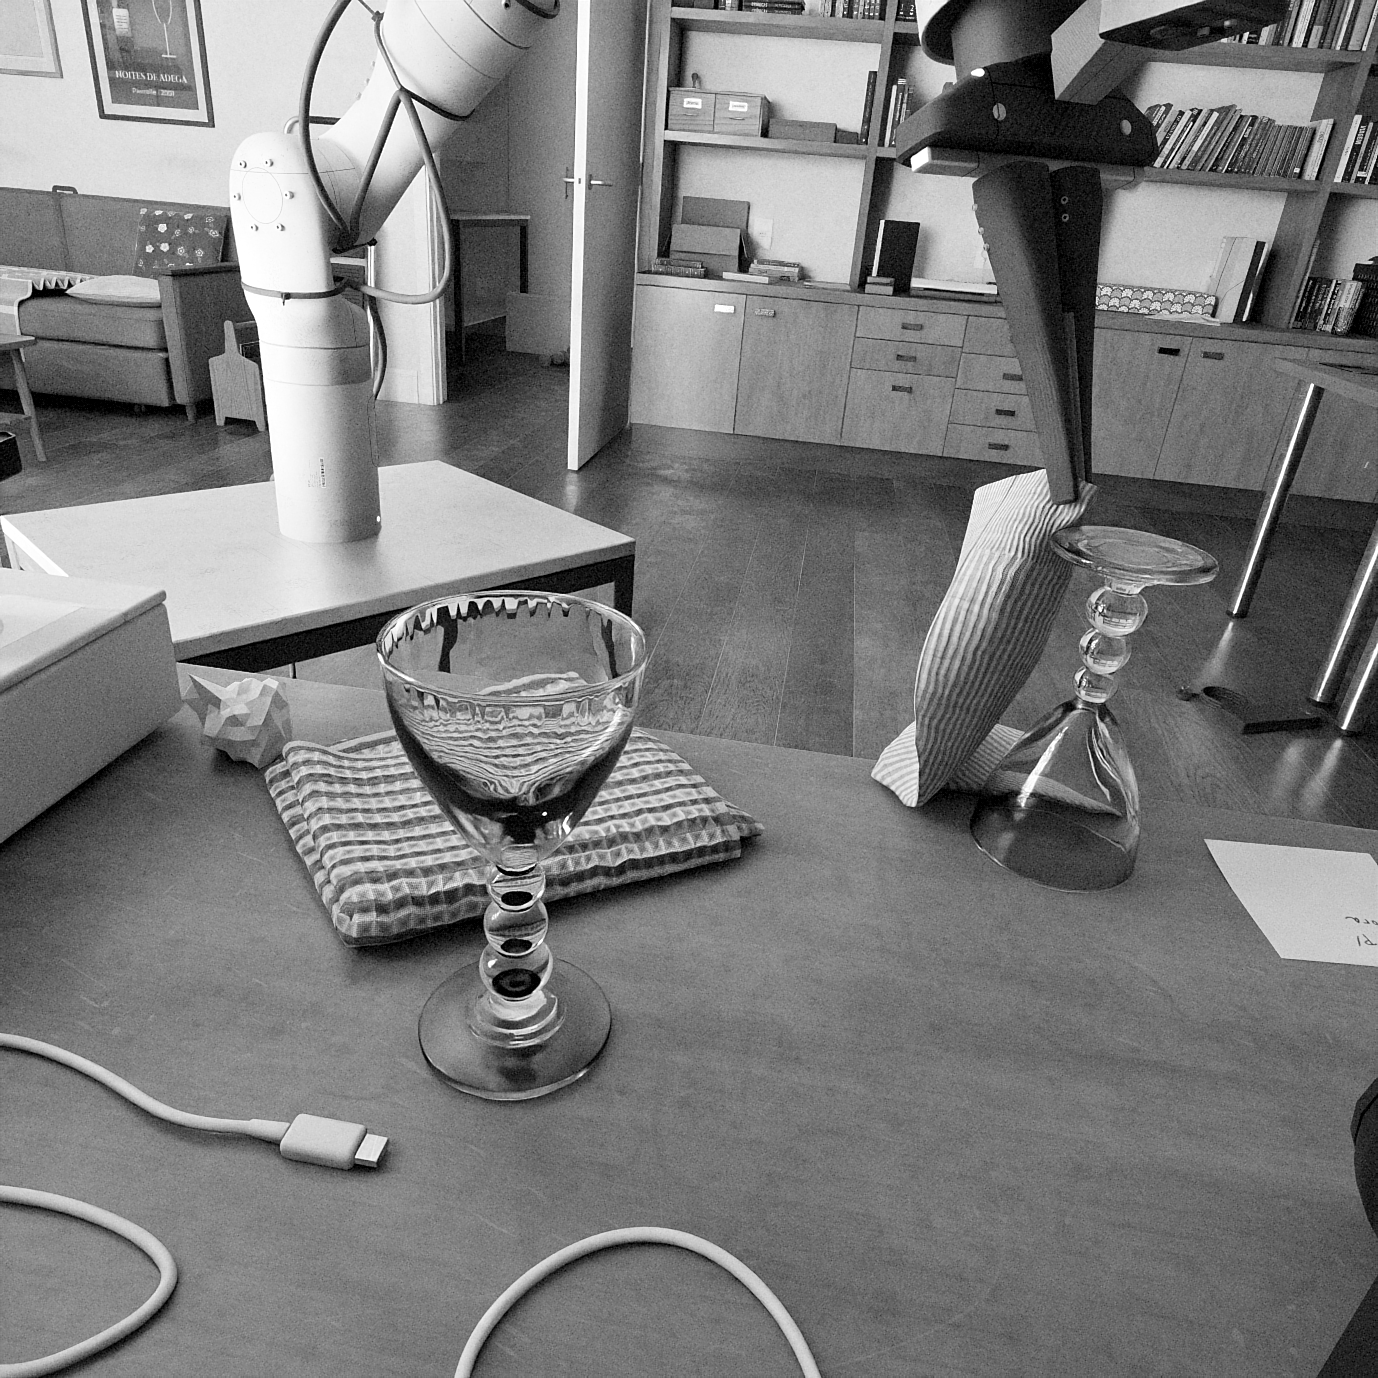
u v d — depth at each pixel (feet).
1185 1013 1.182
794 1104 1.018
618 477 13.013
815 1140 0.981
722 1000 1.143
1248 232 13.562
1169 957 1.272
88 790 1.422
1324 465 13.002
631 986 1.152
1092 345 1.314
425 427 14.767
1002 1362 0.803
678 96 13.047
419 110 2.506
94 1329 0.773
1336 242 13.458
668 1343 0.796
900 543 11.329
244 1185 0.891
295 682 1.768
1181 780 6.846
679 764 1.492
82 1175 0.888
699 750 1.659
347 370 2.835
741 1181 0.933
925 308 12.858
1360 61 11.789
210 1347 0.768
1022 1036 1.128
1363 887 1.439
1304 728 7.726
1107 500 13.775
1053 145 1.251
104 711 1.416
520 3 2.276
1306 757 7.301
